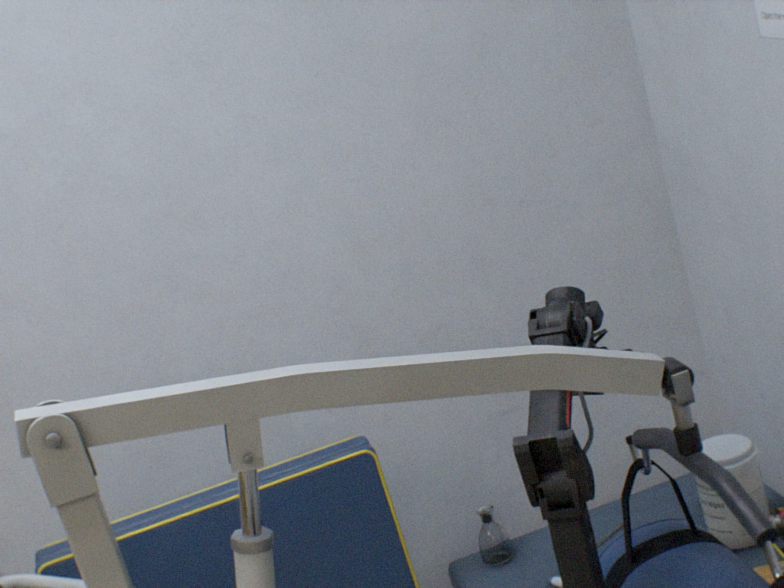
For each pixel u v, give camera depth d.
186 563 2.443
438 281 2.731
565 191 2.754
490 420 2.818
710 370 2.904
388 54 2.615
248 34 2.548
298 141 2.610
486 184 2.713
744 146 2.412
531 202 2.742
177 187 2.576
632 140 2.764
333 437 2.748
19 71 2.469
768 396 2.661
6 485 2.617
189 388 1.764
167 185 2.571
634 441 2.140
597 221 2.783
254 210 2.618
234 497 2.450
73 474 1.727
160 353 2.633
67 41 2.477
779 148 2.291
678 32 2.518
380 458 2.780
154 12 2.502
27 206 2.520
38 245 2.539
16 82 2.472
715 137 2.512
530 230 2.754
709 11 2.373
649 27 2.633
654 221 2.811
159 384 2.645
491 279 2.756
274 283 2.656
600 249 2.797
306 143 2.614
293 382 1.780
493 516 2.864
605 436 2.886
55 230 2.541
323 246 2.663
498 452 2.837
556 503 2.021
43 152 2.507
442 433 2.800
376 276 2.700
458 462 2.821
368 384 1.804
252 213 2.618
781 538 2.262
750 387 2.730
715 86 2.445
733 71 2.360
